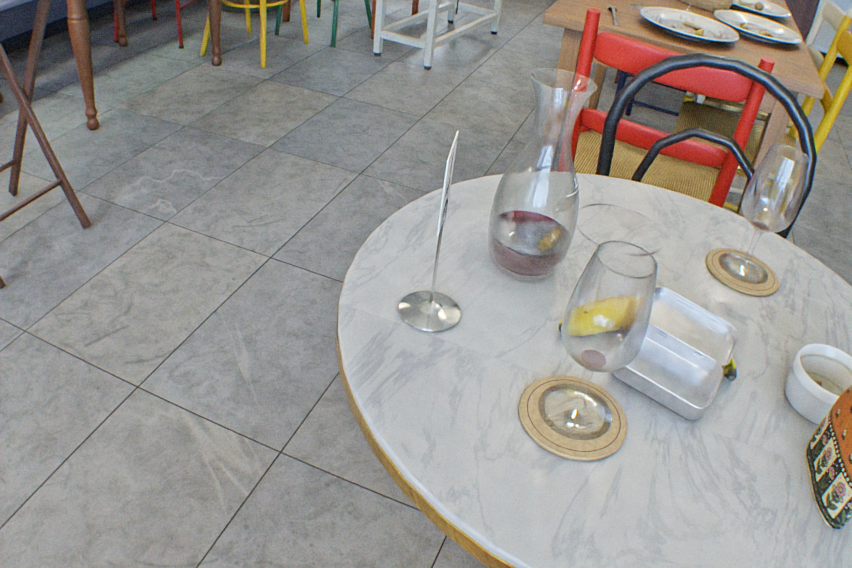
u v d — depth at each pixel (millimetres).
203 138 2565
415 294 672
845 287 794
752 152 1871
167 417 1475
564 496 501
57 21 3437
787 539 482
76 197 1966
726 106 2188
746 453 553
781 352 672
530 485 506
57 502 1257
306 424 1510
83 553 1180
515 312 675
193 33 3582
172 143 2511
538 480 511
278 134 2648
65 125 2569
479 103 3108
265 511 1317
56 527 1213
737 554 469
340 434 1498
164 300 1789
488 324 655
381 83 3185
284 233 2100
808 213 2629
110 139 2499
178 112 2740
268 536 1272
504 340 639
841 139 3419
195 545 1233
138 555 1197
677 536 479
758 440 567
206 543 1240
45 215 2050
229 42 3494
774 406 604
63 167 2301
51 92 2825
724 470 535
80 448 1372
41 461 1328
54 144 2434
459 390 579
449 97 3129
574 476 517
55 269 1841
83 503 1266
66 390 1494
